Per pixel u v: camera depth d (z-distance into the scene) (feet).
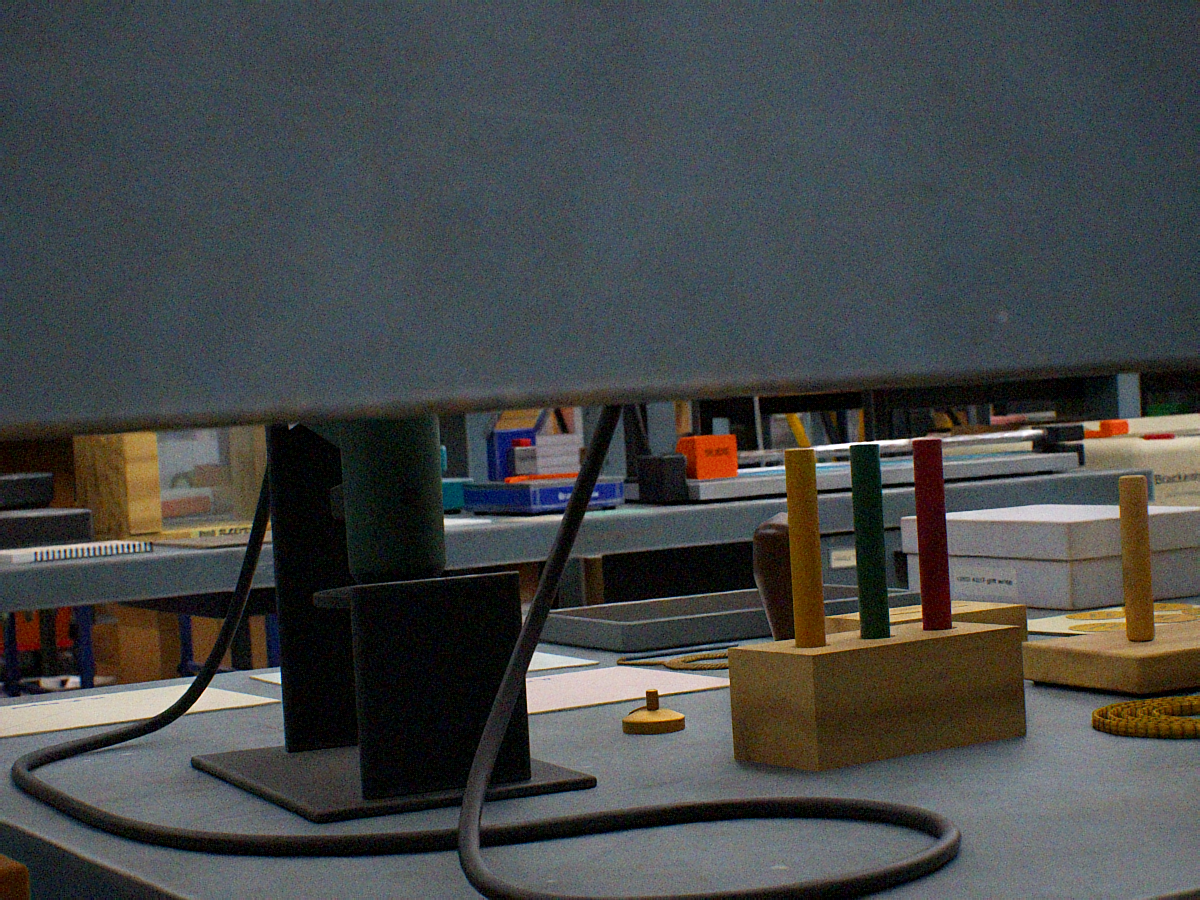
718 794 2.569
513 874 2.196
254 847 2.367
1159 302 1.514
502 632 2.653
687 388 1.338
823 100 1.385
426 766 2.616
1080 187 1.482
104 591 8.089
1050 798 2.424
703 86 1.344
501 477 9.838
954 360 1.431
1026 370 1.460
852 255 1.394
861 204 1.398
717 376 1.346
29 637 33.455
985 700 2.828
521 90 1.286
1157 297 1.513
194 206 1.192
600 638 4.135
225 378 1.200
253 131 1.209
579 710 3.345
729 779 2.665
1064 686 3.274
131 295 1.176
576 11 1.303
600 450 2.350
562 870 2.201
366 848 2.334
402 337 1.249
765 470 10.542
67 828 2.602
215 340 1.197
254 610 12.161
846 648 2.728
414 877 2.209
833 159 1.388
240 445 9.780
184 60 1.191
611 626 4.096
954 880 2.053
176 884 2.245
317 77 1.226
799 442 38.395
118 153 1.173
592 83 1.308
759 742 2.772
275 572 2.992
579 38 1.304
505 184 1.280
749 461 9.812
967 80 1.438
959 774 2.605
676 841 2.311
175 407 1.186
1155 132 1.513
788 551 3.128
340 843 2.337
